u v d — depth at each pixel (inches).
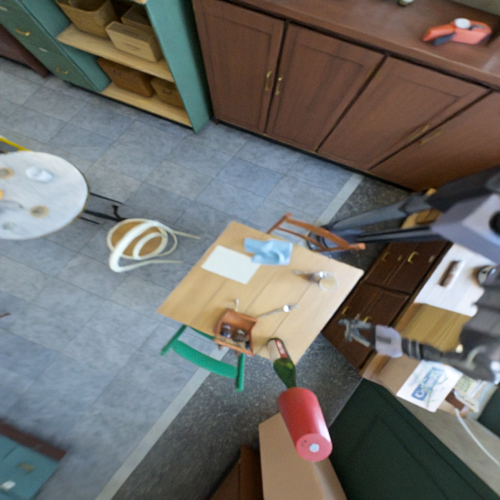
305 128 50.22
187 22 37.32
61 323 56.74
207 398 54.22
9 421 53.58
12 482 43.14
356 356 38.91
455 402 31.94
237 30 33.96
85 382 54.78
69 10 41.13
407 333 34.64
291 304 28.37
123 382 54.75
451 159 42.66
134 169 62.47
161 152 63.17
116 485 51.68
